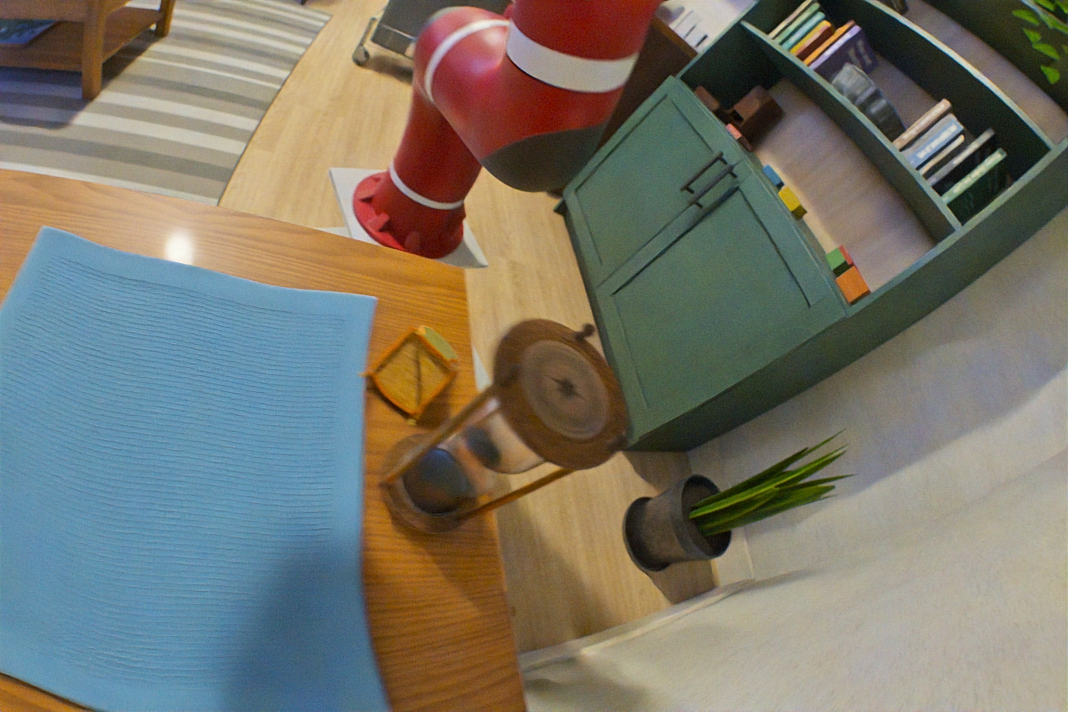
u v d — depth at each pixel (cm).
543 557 90.1
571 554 94.5
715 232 102.8
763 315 89.1
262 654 17.3
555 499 100.2
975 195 59.1
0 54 34.3
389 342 33.6
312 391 27.5
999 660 11.3
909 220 84.0
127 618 13.4
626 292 126.8
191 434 21.0
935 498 72.5
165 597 15.6
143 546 16.0
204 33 103.8
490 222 140.4
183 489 19.2
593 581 93.8
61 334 17.0
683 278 109.9
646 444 120.6
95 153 63.7
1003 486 56.0
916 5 70.1
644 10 22.9
